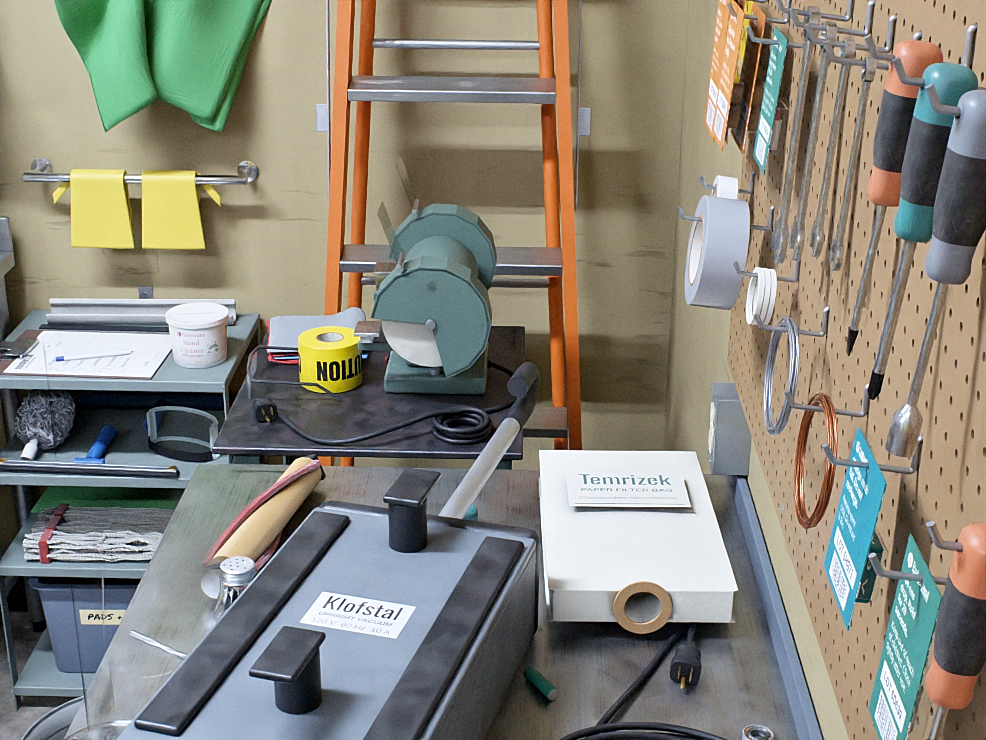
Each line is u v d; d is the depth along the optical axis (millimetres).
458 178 2923
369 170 2921
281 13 2807
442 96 2625
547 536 1747
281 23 2815
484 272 2423
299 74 2851
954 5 944
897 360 1074
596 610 1640
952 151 767
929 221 855
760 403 1695
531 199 2935
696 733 1466
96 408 3058
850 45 1096
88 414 3033
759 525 1822
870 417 1154
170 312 2758
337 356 2269
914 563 887
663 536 1741
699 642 1648
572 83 2845
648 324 3031
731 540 1867
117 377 2697
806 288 1428
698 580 1650
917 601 874
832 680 1276
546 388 3091
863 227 1190
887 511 1095
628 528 1758
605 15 2794
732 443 1919
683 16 2791
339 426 2178
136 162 2926
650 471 1916
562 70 2608
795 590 1590
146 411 3050
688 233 2713
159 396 3049
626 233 2957
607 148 2892
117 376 2701
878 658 1114
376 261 2710
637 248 2969
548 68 2738
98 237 2894
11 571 2851
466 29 2810
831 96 1326
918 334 1017
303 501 1919
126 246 2899
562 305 2881
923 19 1019
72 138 2911
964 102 759
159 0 2687
